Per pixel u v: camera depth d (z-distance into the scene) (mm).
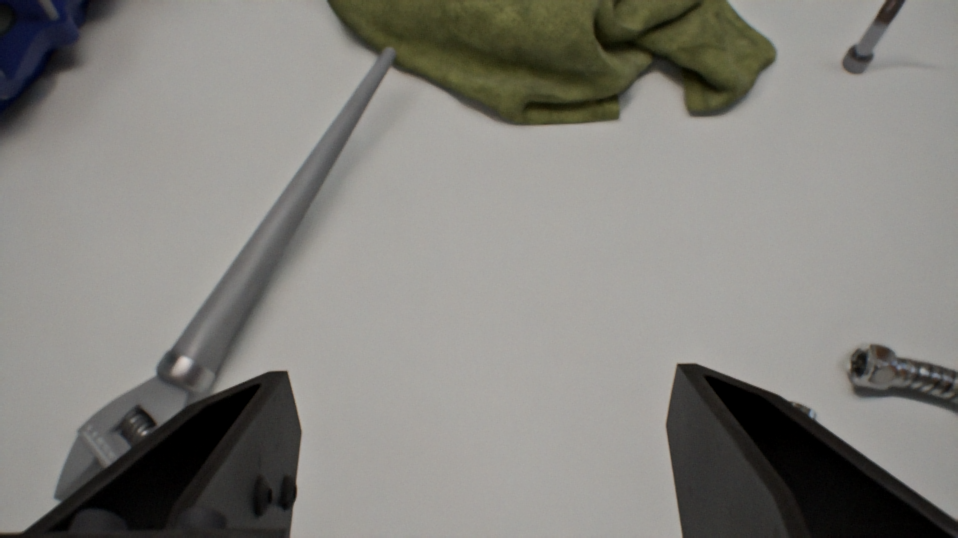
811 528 104
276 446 109
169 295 382
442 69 440
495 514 334
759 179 422
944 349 376
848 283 392
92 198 408
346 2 434
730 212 412
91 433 335
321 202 409
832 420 357
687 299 386
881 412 360
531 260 395
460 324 377
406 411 356
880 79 459
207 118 435
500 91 424
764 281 392
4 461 341
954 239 406
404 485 339
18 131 428
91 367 363
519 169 422
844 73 461
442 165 423
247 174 417
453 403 358
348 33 468
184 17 472
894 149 434
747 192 418
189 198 409
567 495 339
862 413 359
